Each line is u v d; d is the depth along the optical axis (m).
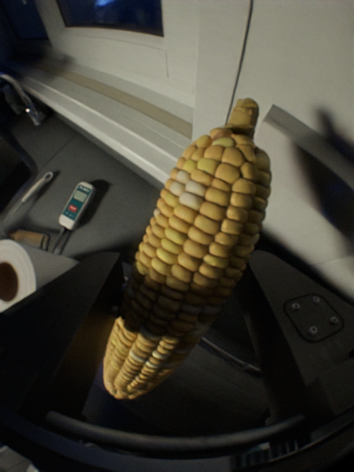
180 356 0.072
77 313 0.054
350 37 0.050
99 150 0.537
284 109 0.132
